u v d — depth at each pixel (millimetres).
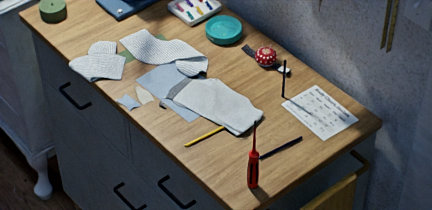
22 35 2480
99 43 2226
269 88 2116
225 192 1887
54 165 3070
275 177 1917
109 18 2308
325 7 2050
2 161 3085
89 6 2344
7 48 2474
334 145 1983
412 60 1899
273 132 2012
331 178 2056
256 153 1820
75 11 2329
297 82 2130
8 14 2403
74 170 2665
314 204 1928
